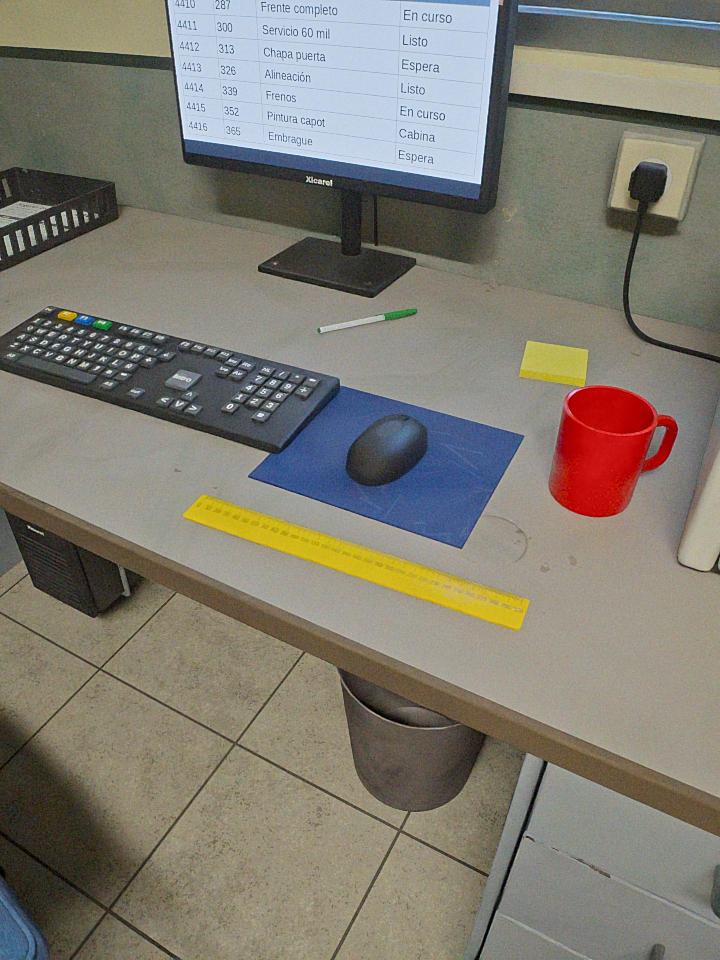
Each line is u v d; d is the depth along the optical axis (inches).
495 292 41.08
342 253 44.09
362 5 32.46
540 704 19.74
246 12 35.27
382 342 36.15
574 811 21.83
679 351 35.70
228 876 43.39
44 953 24.69
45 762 49.11
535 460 28.54
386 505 26.13
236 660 56.27
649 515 26.00
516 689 20.12
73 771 48.64
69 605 54.78
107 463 28.12
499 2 29.73
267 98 37.39
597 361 34.91
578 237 38.99
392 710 52.69
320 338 36.42
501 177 39.21
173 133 48.01
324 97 35.86
